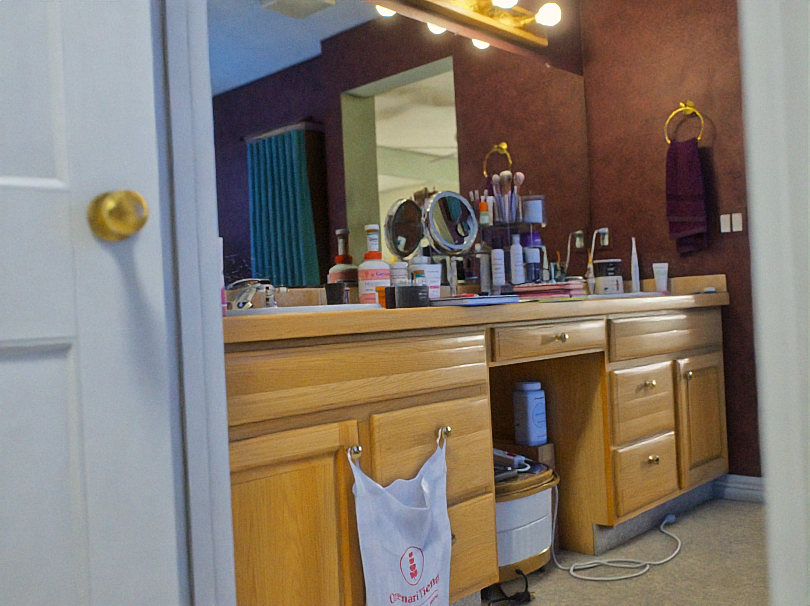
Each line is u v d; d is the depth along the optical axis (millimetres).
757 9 546
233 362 1443
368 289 2379
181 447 1182
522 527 2203
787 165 534
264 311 1647
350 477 1641
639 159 3353
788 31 531
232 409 1438
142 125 1023
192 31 1222
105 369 984
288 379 1533
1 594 904
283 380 1524
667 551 2519
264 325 1476
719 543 2573
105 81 996
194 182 1215
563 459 2576
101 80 993
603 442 2474
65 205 961
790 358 538
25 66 940
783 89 534
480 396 1975
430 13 2775
